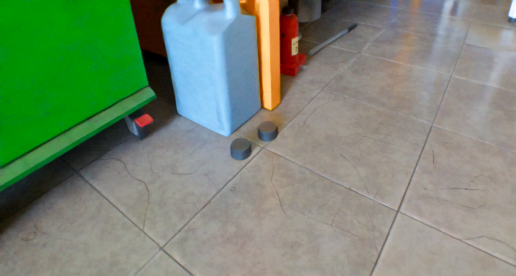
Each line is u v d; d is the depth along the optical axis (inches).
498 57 38.91
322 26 50.31
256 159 25.75
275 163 25.27
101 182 24.42
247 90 28.23
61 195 23.48
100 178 24.78
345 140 27.11
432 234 19.30
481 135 26.72
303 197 22.32
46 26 18.94
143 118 26.31
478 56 39.34
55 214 22.02
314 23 51.62
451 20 50.54
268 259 18.64
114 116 23.95
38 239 20.36
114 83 23.78
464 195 21.62
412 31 47.10
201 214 21.55
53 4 18.93
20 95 18.74
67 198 23.21
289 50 36.30
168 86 36.53
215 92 26.21
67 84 20.92
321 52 42.16
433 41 43.70
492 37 44.23
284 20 34.86
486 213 20.29
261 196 22.58
